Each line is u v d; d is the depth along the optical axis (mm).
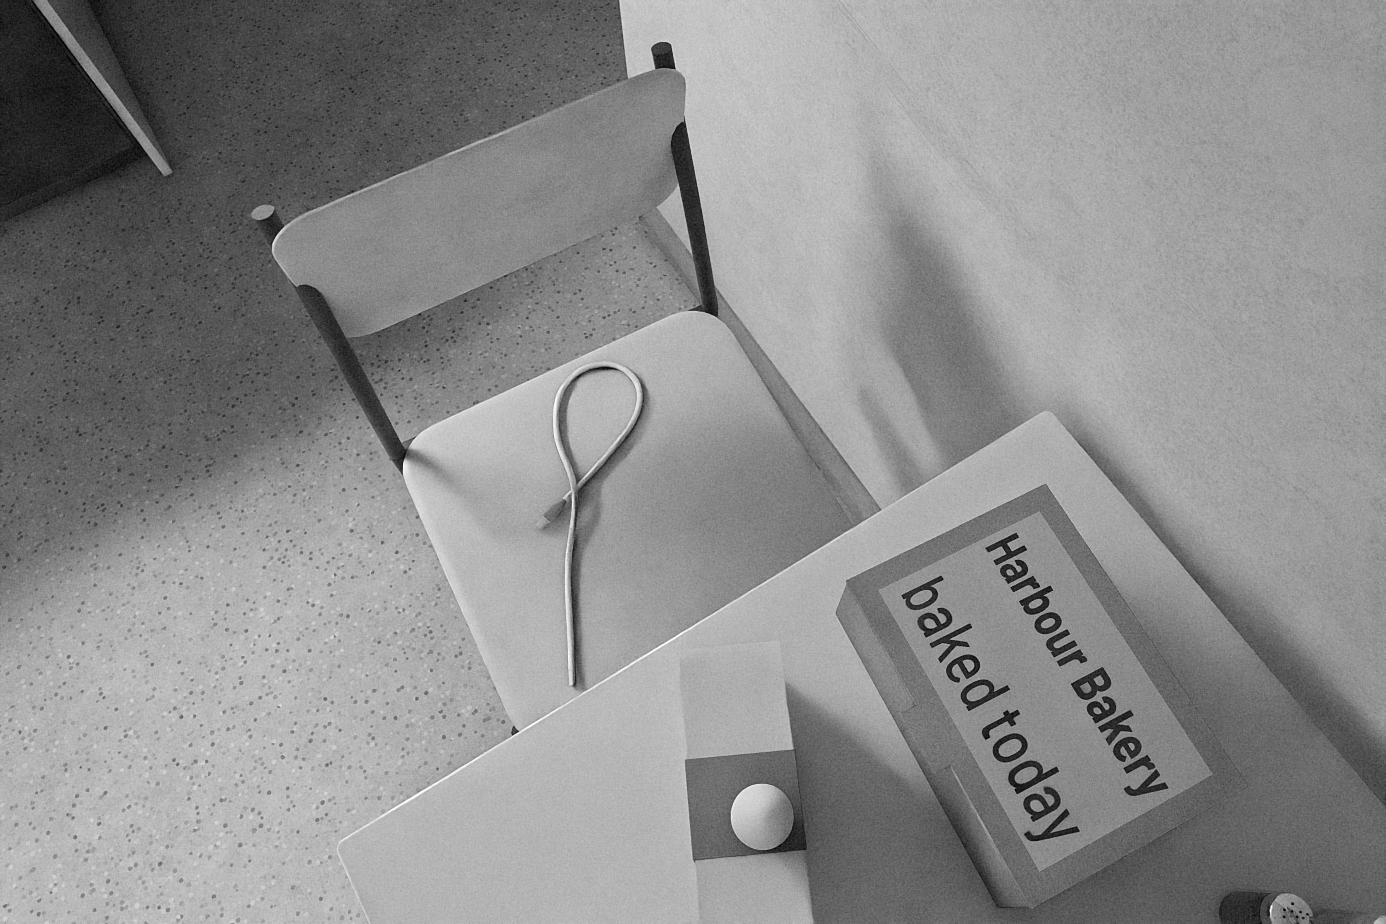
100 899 1496
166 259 1958
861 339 1345
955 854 821
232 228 1984
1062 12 731
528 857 827
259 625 1661
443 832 836
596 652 1168
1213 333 761
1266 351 723
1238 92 633
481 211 1051
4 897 1500
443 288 1159
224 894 1496
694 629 900
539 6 2205
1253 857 814
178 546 1719
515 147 982
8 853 1525
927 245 1070
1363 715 828
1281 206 648
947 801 809
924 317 1157
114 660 1642
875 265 1200
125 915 1487
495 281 1920
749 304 1674
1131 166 749
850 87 1044
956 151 936
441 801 846
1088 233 830
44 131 1811
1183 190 715
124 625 1666
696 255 1261
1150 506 950
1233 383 769
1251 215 673
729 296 1745
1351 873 807
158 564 1707
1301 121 604
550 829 835
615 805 842
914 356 1231
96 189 2032
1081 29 723
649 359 1322
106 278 1944
